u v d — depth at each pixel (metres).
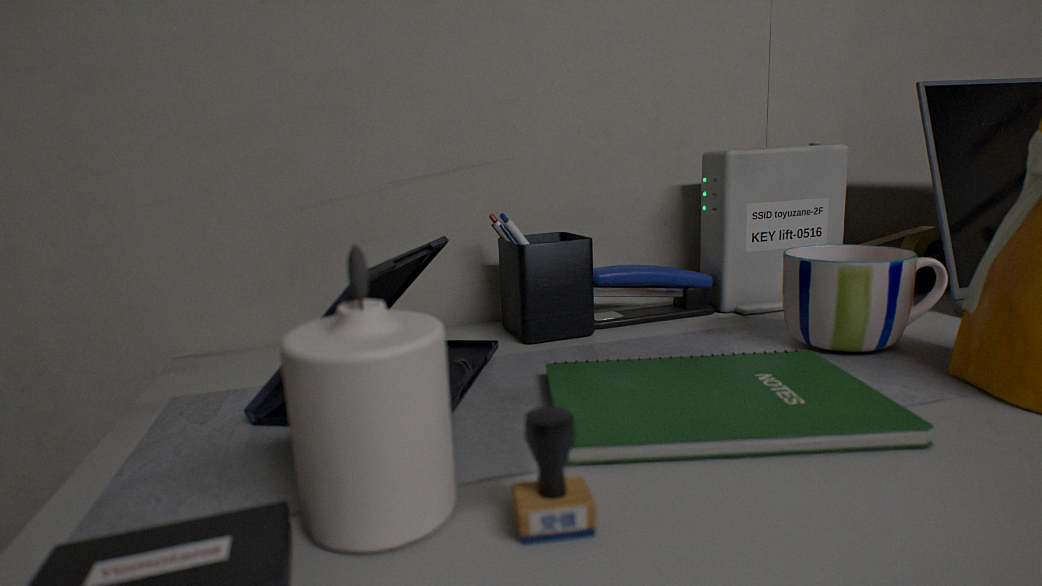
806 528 0.287
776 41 0.720
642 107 0.693
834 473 0.334
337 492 0.275
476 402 0.455
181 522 0.282
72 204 0.569
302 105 0.603
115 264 0.588
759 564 0.264
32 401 0.592
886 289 0.489
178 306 0.609
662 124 0.703
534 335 0.591
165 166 0.583
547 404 0.444
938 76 0.786
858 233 0.800
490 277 0.685
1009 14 0.796
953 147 0.636
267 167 0.606
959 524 0.284
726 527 0.291
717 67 0.707
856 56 0.750
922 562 0.260
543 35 0.650
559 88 0.665
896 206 0.808
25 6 0.533
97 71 0.555
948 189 0.630
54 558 0.259
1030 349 0.396
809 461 0.348
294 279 0.632
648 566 0.266
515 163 0.668
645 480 0.336
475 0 0.626
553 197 0.686
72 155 0.562
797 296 0.524
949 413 0.400
